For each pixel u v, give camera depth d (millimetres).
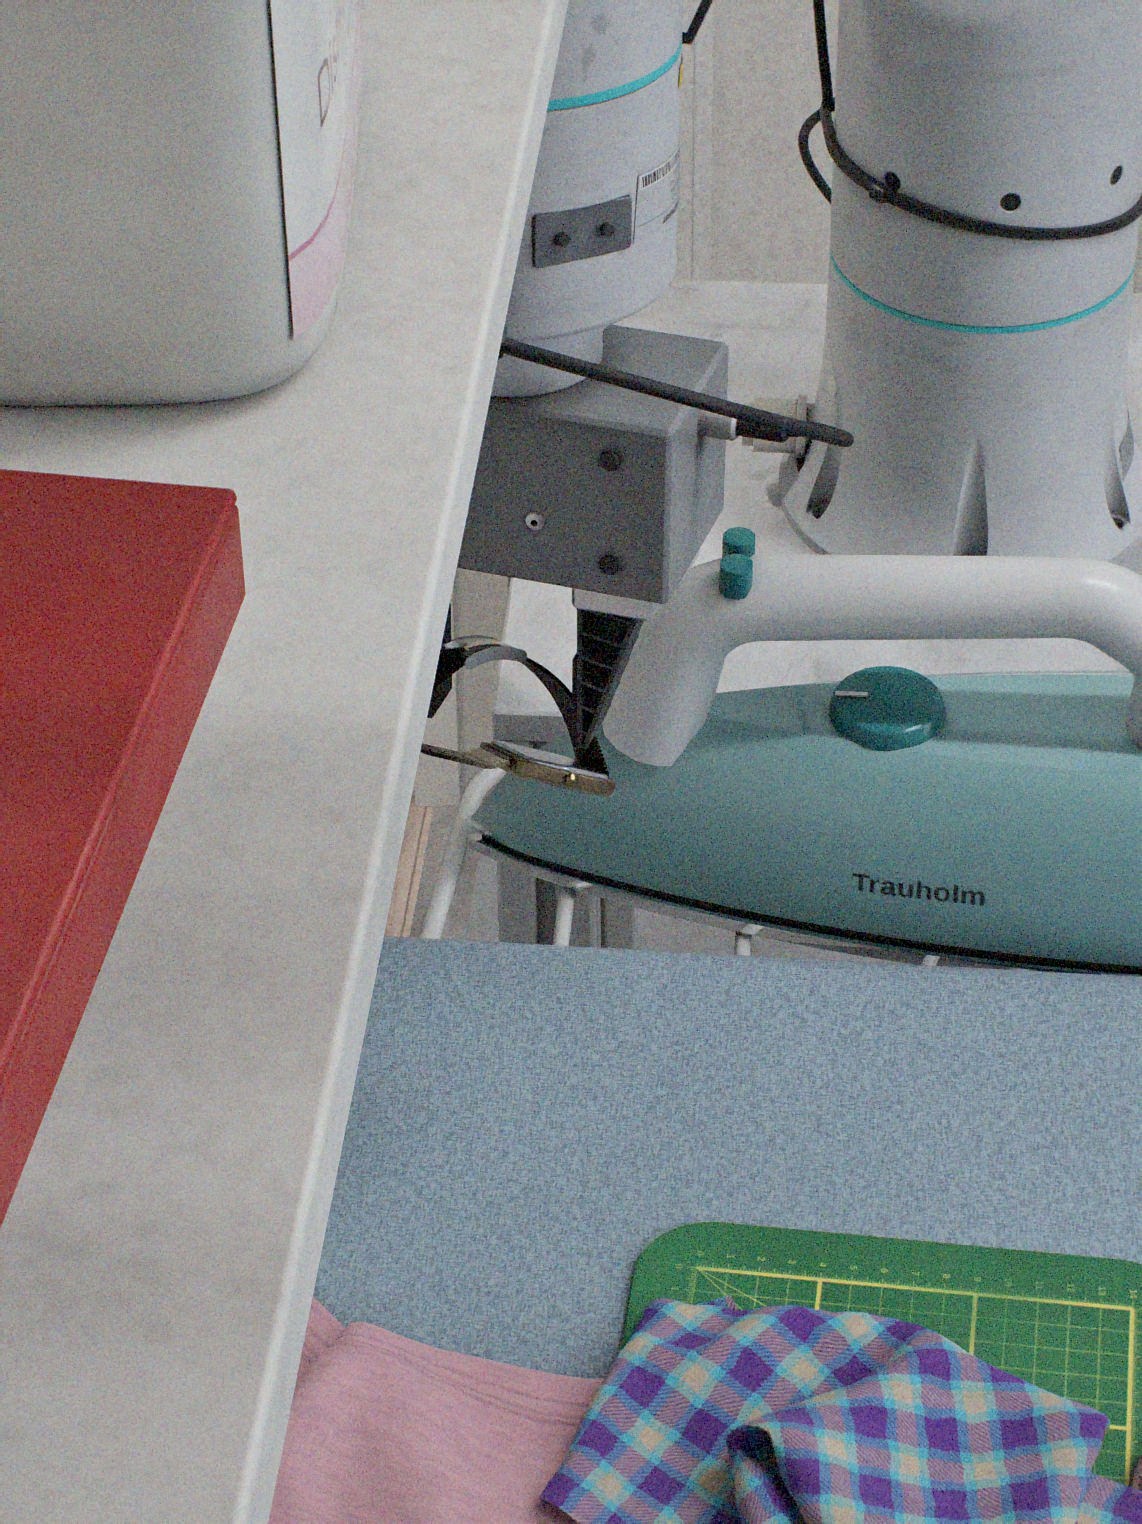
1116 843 1300
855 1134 1246
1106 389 1500
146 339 678
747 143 2342
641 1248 1207
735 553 1294
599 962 1314
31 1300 520
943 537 1510
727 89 2319
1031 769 1306
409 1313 1186
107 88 644
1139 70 1411
